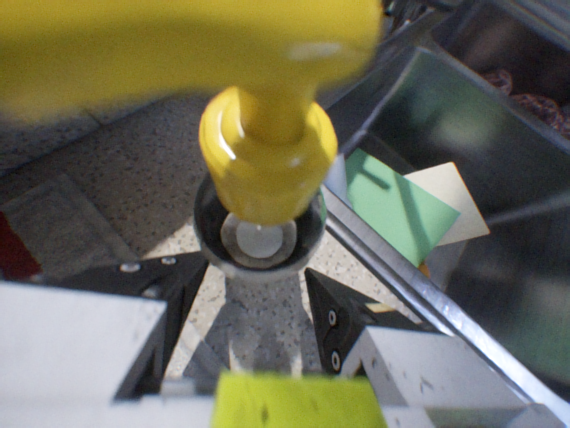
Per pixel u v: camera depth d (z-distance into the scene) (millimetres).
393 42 314
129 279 59
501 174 365
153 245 152
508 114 310
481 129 344
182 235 159
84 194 155
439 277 386
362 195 369
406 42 321
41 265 132
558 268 264
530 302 260
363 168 382
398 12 314
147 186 168
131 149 177
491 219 410
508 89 482
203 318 141
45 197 147
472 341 166
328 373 75
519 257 315
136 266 67
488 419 51
